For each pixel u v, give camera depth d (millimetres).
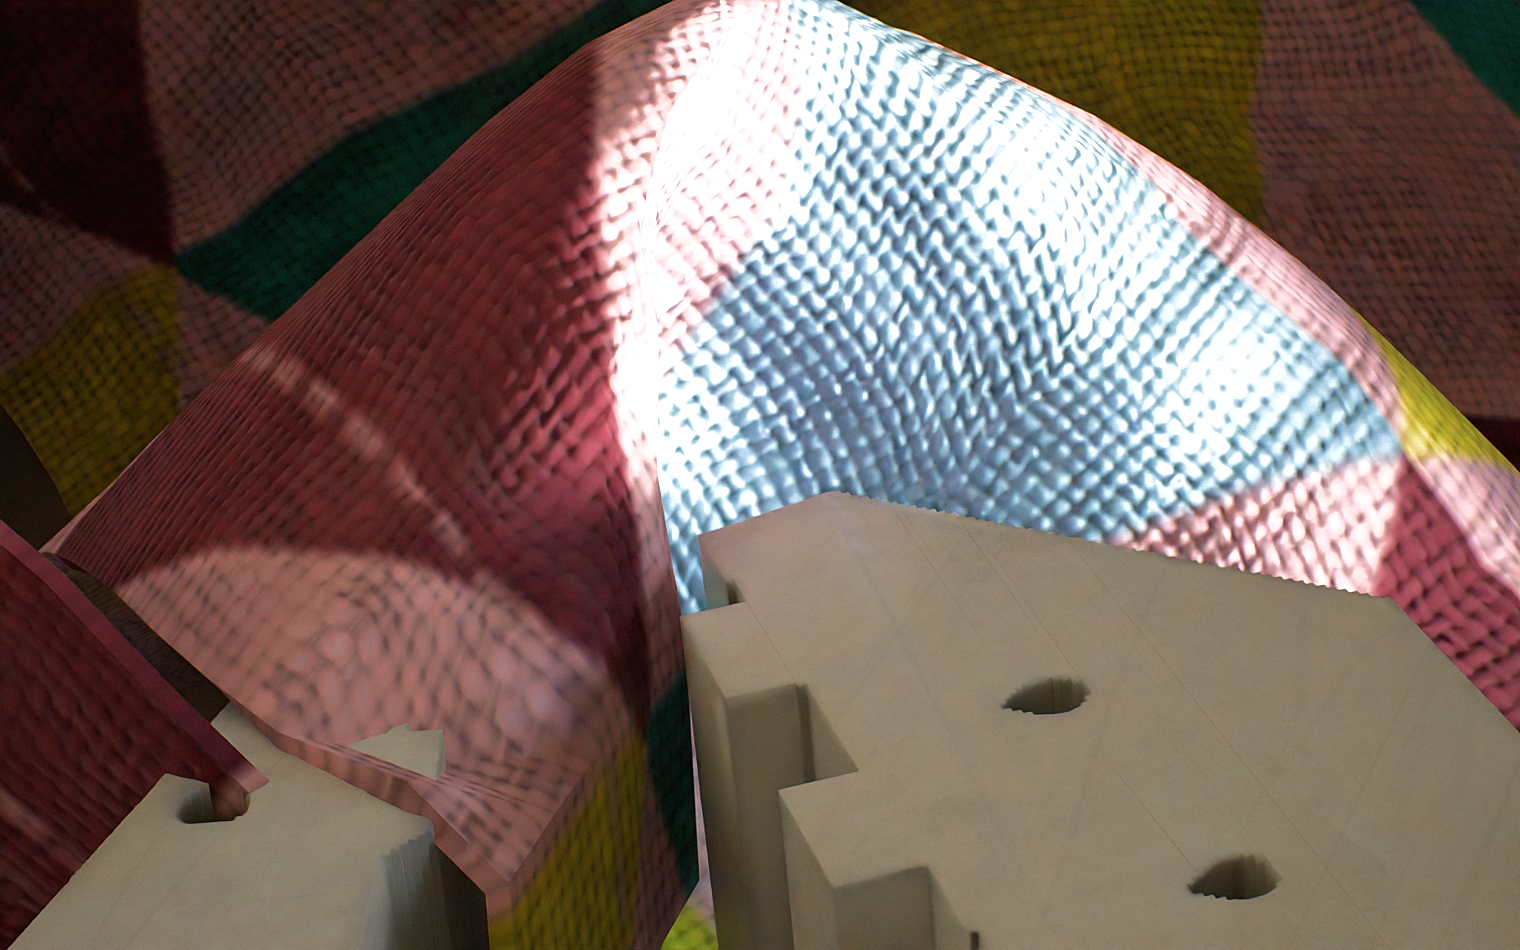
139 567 109
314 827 95
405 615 101
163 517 110
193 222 190
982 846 90
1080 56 180
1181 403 124
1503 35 164
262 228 191
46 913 93
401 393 106
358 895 92
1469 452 129
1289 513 124
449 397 105
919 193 121
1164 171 129
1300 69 174
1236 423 124
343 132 189
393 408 106
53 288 189
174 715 97
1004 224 122
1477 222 172
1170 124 180
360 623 101
